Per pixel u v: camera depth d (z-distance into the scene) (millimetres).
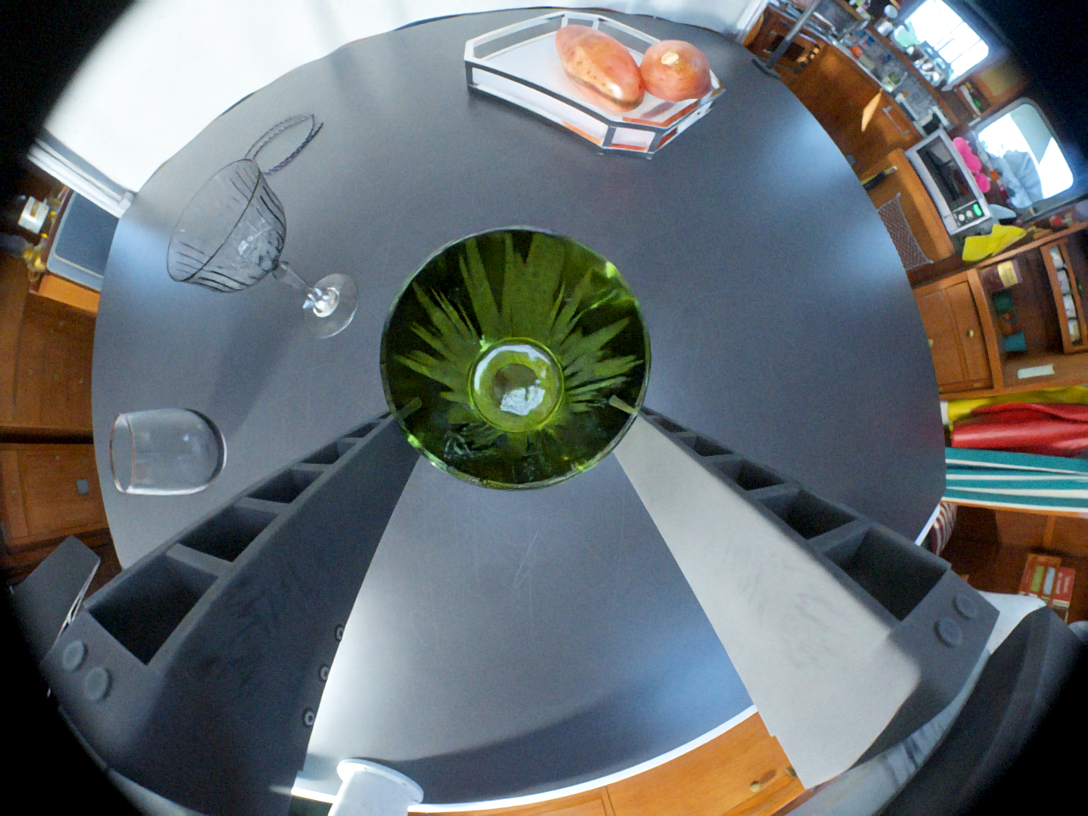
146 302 196
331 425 233
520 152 272
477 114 271
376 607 225
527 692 233
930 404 345
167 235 204
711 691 254
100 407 165
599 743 234
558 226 269
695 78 179
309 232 240
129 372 186
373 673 216
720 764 401
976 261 405
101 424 164
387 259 248
